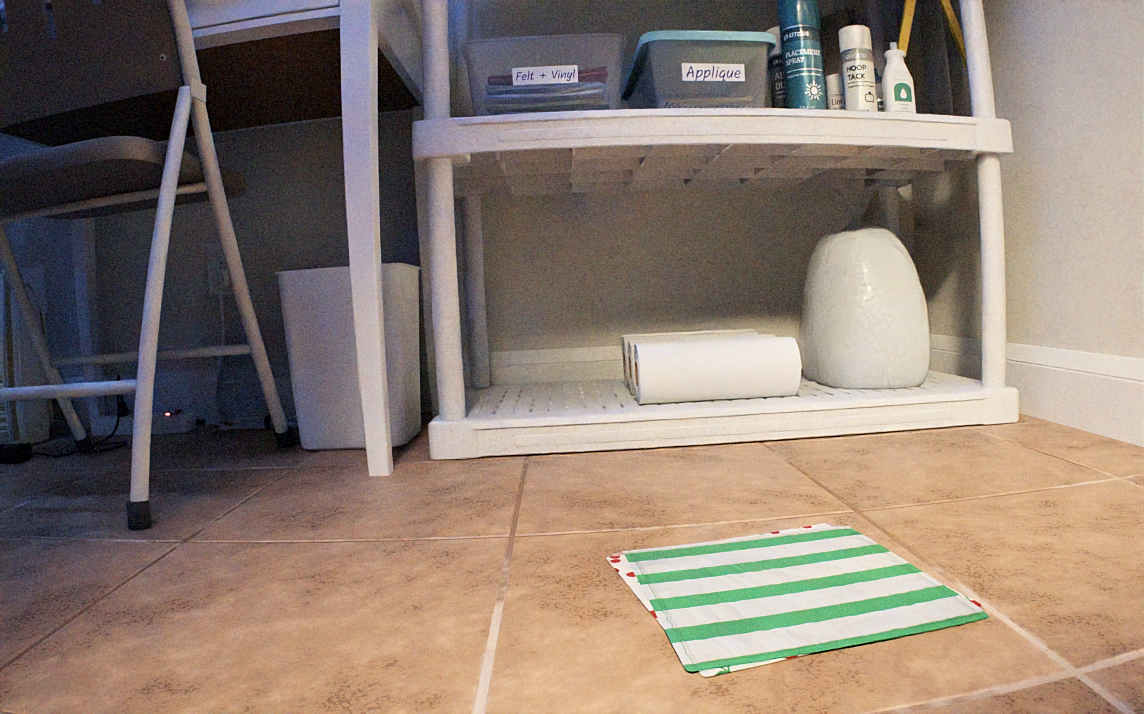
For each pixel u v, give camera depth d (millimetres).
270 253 1425
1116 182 821
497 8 1382
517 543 635
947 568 503
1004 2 1008
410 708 364
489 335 1458
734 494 754
